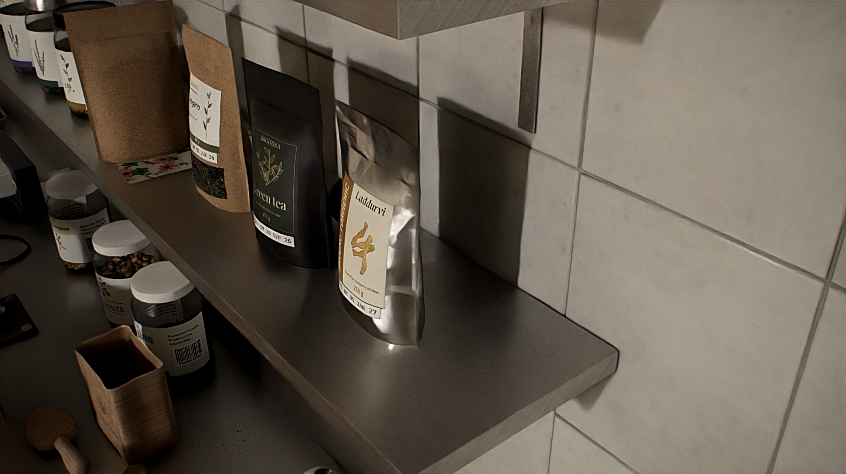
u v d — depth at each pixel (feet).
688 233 1.840
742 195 1.694
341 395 1.990
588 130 1.980
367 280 2.095
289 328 2.227
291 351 2.139
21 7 4.148
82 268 5.357
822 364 1.672
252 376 4.441
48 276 5.315
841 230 1.554
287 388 4.077
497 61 2.158
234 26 3.355
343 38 2.721
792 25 1.489
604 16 1.828
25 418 4.150
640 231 1.954
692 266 1.862
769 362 1.778
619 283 2.068
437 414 1.931
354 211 2.087
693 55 1.678
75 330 4.804
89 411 4.198
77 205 5.487
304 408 3.978
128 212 2.878
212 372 4.471
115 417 3.706
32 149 7.092
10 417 4.156
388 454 1.818
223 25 3.439
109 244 4.495
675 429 2.078
